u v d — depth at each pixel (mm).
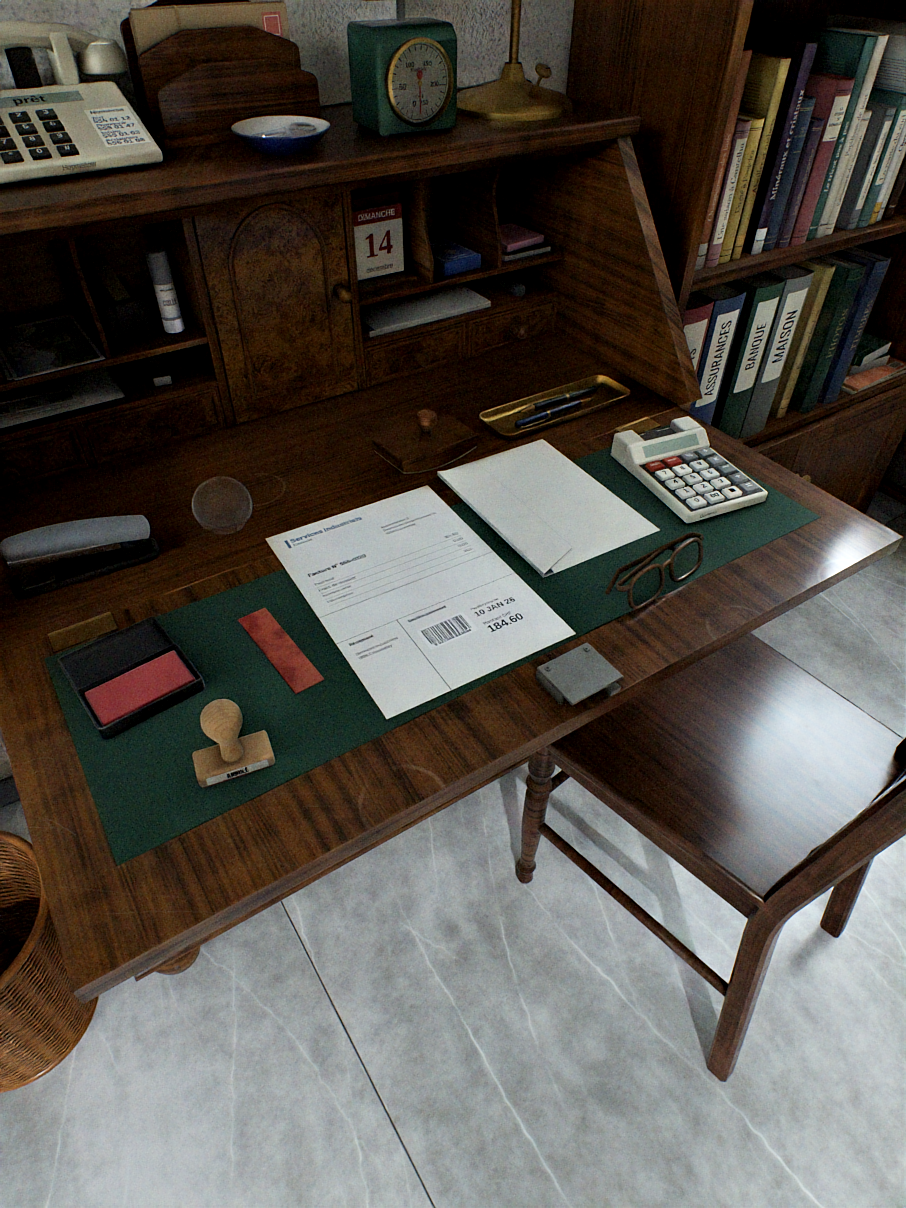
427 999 1217
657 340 1073
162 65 837
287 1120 1096
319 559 827
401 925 1304
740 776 990
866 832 702
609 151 1021
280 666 713
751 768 999
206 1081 1132
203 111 846
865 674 1732
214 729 577
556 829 1440
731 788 977
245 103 863
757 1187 1043
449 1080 1134
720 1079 1132
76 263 841
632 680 707
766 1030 1187
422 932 1296
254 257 918
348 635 744
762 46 1127
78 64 833
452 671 711
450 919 1313
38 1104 1109
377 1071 1143
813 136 1181
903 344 1798
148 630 743
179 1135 1082
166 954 539
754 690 1097
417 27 846
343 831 591
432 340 1130
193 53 846
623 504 899
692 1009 1209
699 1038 1178
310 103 900
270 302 961
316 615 765
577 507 893
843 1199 1034
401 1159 1063
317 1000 1215
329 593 788
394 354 1108
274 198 819
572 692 673
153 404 956
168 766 632
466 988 1230
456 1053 1161
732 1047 1066
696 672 1122
